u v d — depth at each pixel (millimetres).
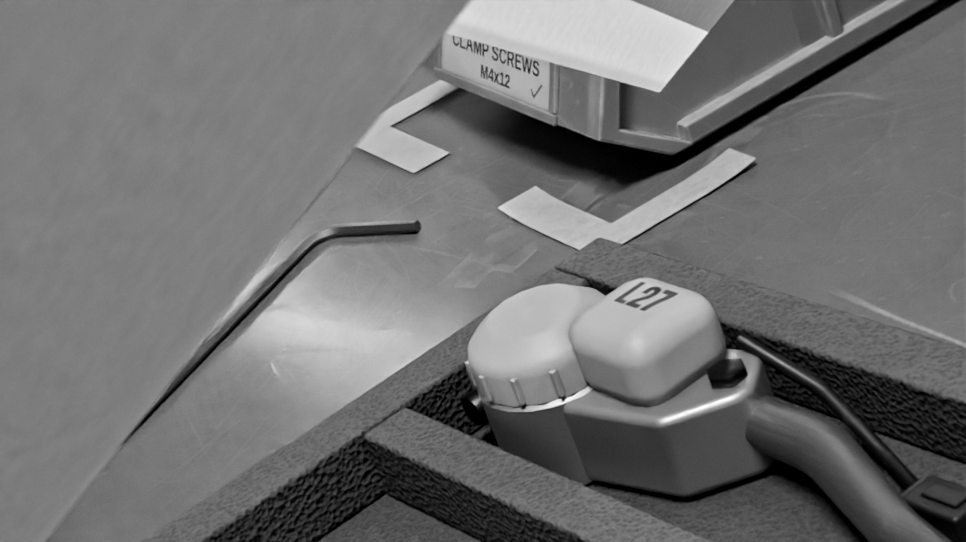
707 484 501
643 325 498
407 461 525
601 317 506
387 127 741
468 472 511
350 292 656
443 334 619
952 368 484
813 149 639
